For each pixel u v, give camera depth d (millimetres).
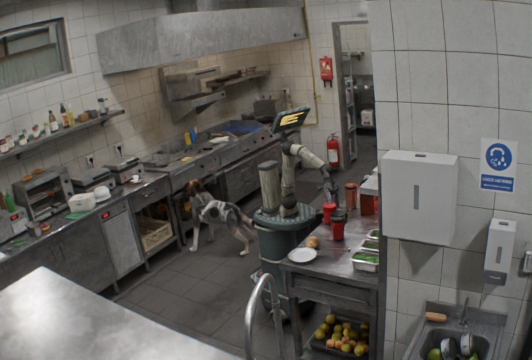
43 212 3489
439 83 1432
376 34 1488
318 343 2600
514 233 1376
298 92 6054
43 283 689
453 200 1482
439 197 1477
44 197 3638
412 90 1503
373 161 6415
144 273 4147
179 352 502
